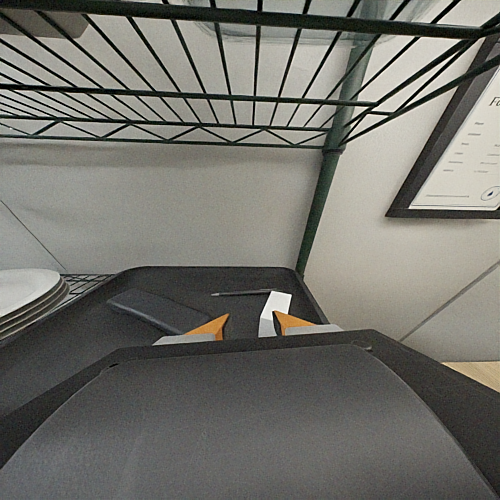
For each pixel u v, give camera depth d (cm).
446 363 36.5
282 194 30.5
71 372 16.2
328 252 39.4
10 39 18.7
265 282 33.5
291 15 8.3
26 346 18.2
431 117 24.1
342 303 52.5
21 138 24.2
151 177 28.0
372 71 21.1
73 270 40.5
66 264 39.3
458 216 32.4
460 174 28.0
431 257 41.4
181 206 31.3
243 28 18.7
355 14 18.3
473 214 32.2
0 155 25.5
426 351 60.2
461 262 42.8
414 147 26.4
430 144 25.3
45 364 16.9
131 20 8.9
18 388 14.8
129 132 24.2
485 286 45.5
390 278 45.8
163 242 36.2
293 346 5.6
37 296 23.3
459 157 26.3
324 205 29.2
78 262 39.0
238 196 30.5
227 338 10.5
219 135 24.7
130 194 29.7
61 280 29.2
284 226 34.6
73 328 21.3
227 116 23.4
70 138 22.6
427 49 20.1
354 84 19.5
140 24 18.3
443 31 8.8
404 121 24.3
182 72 20.6
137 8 8.0
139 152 25.7
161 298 23.1
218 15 8.2
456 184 29.0
